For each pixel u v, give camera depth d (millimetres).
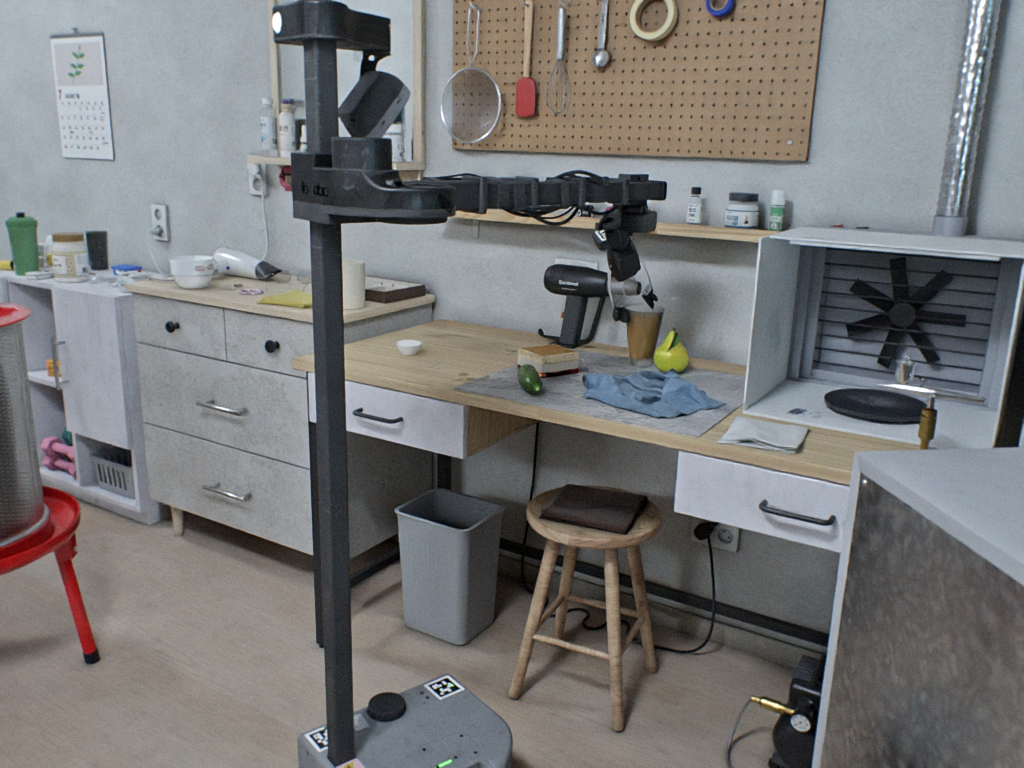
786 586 2143
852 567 1146
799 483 1445
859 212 1878
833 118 1866
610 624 1901
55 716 1924
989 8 1617
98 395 2775
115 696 1996
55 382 2809
